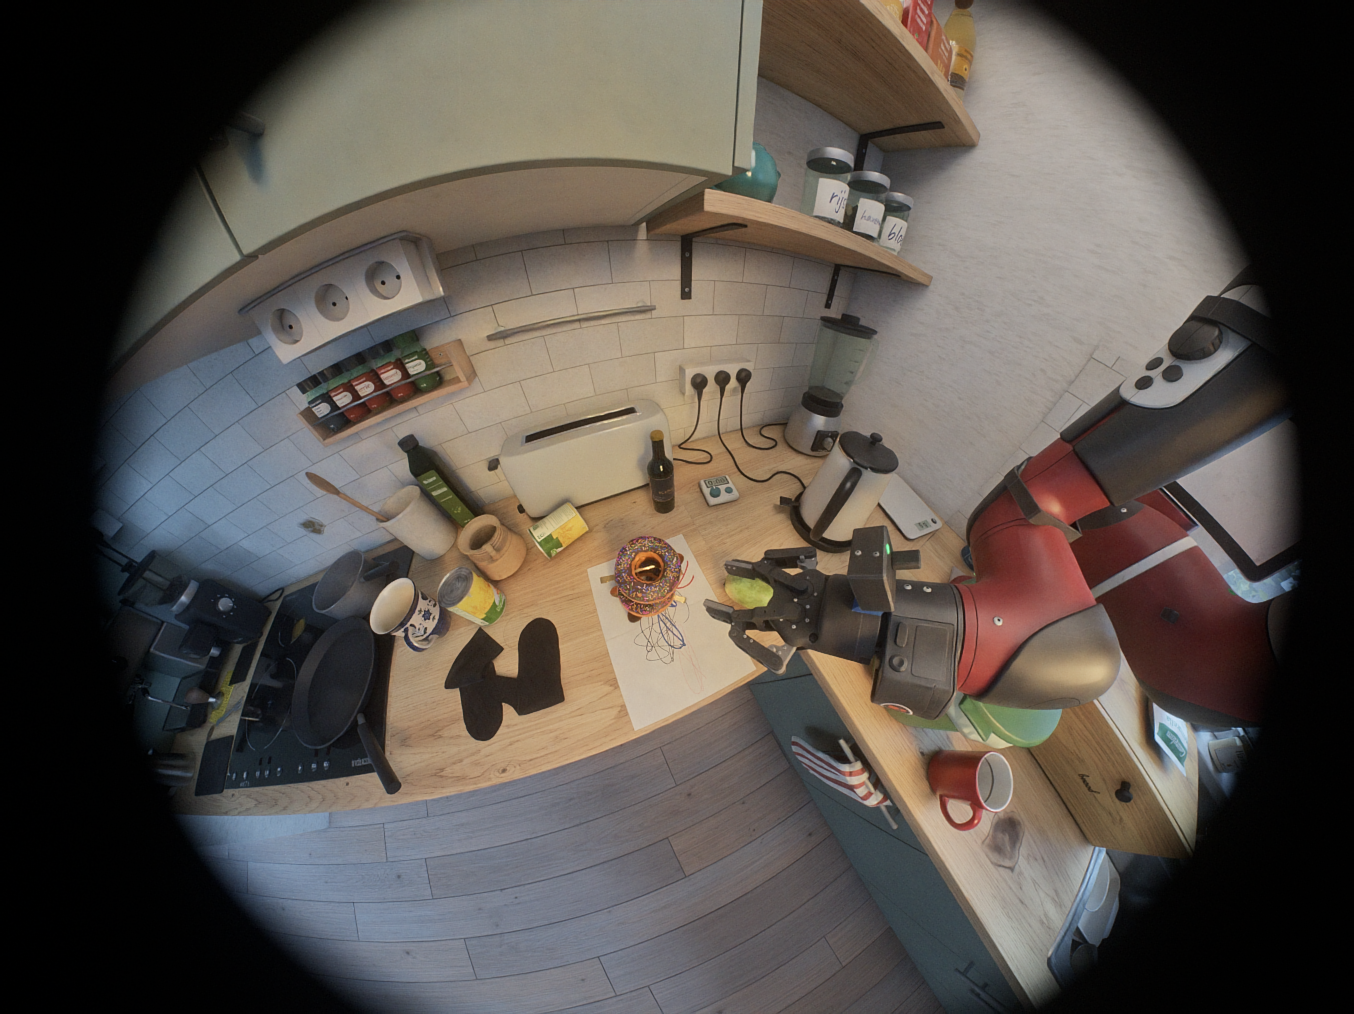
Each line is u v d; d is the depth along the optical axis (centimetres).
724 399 69.4
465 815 54.5
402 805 48.1
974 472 46.4
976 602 12.0
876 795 26.1
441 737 23.8
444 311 27.4
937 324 42.3
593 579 45.0
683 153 10.2
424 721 24.6
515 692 30.0
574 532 47.0
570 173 11.3
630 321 44.2
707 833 63.2
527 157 7.5
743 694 101.9
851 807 40.7
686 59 5.4
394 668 28.5
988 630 10.5
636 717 30.4
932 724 21.8
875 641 15.0
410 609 26.6
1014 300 26.2
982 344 35.5
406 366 26.7
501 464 41.4
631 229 31.9
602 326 42.6
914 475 62.6
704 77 6.4
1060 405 25.4
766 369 67.6
